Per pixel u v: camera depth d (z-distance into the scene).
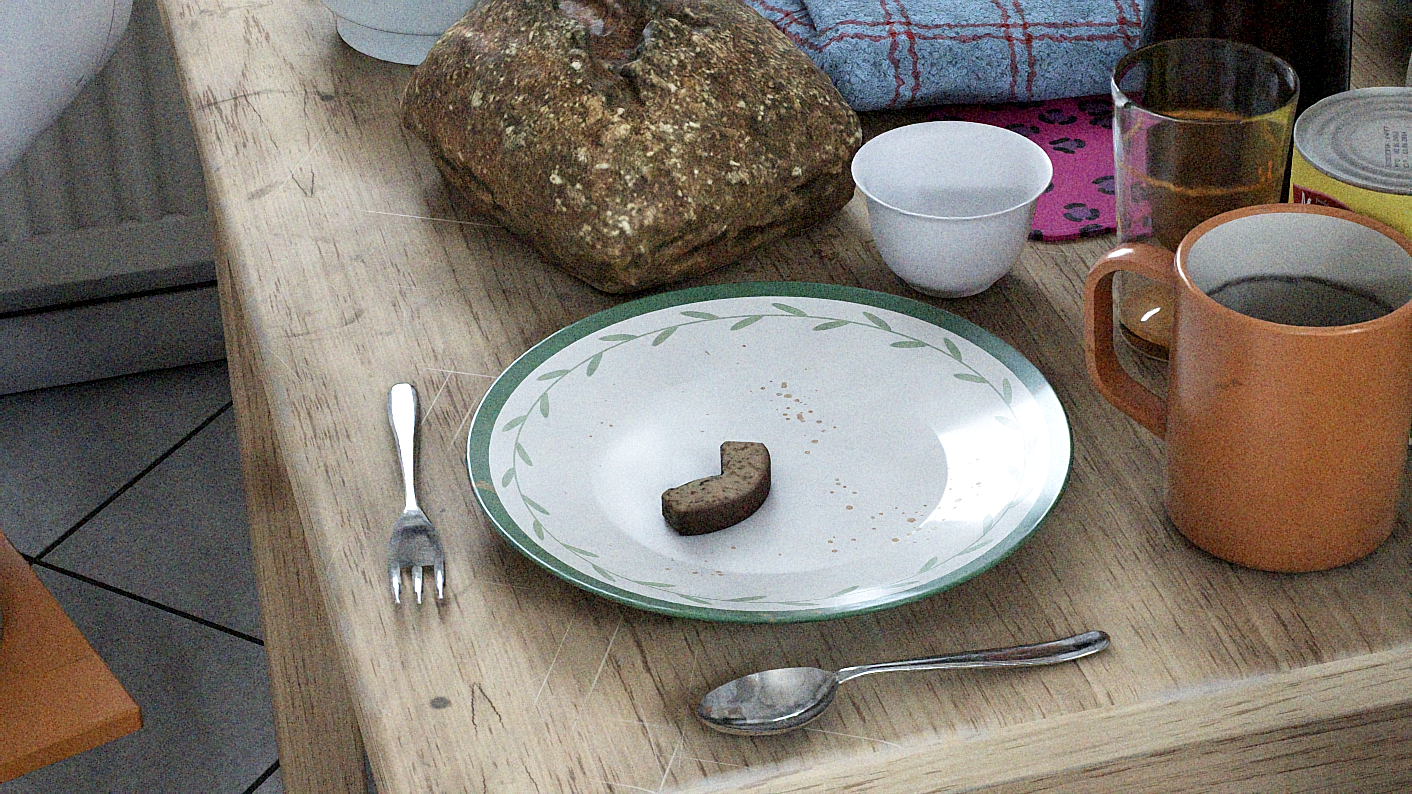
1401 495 1.030
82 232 2.320
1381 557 1.000
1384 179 1.010
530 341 1.124
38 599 1.282
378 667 0.963
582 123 1.130
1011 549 0.973
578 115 1.132
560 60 1.144
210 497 2.361
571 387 1.072
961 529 0.997
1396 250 0.985
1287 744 1.019
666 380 1.083
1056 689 0.946
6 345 2.462
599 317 1.099
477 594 0.994
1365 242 0.996
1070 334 1.121
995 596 0.987
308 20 1.356
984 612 0.980
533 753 0.925
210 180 1.249
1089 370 1.034
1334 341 0.938
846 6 1.265
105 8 1.320
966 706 0.940
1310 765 1.027
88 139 2.280
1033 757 0.942
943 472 1.033
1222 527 0.989
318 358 1.118
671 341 1.096
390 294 1.155
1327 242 1.005
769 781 0.918
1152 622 0.974
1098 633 0.964
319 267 1.173
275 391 1.103
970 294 1.143
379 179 1.231
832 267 1.165
